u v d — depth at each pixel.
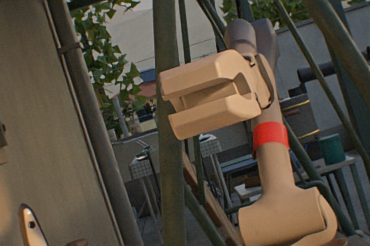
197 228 6.846
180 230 1.447
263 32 1.208
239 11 6.007
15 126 1.774
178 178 1.448
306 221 0.968
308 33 8.922
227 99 0.720
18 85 1.973
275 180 1.027
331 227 0.976
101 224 2.714
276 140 1.074
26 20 2.461
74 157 2.582
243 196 3.280
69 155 2.482
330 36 1.455
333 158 3.317
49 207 1.871
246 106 0.753
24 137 1.839
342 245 1.245
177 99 0.802
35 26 2.628
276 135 1.080
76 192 2.379
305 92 3.876
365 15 8.933
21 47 2.203
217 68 0.721
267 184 1.030
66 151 2.445
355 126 3.339
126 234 3.056
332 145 3.315
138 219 8.692
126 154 8.885
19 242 1.459
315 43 8.923
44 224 1.746
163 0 1.443
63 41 3.054
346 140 8.925
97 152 3.059
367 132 3.309
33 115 2.056
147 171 6.231
